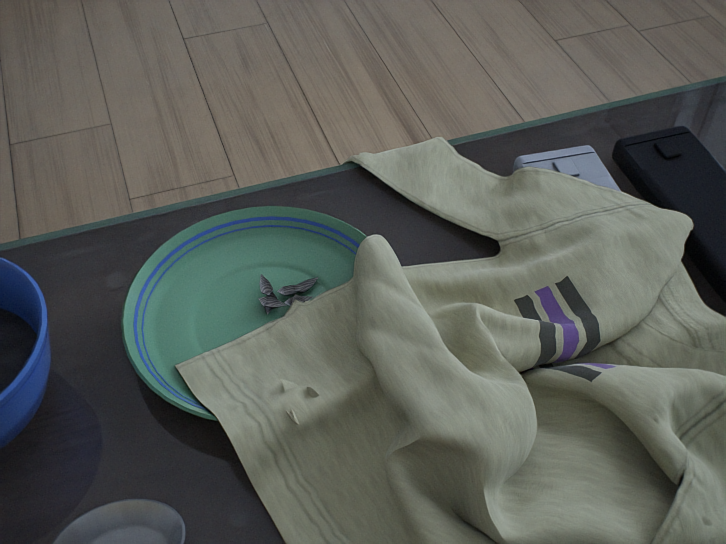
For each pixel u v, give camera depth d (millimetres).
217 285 474
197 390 420
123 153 1246
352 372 418
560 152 532
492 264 488
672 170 520
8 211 1163
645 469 395
